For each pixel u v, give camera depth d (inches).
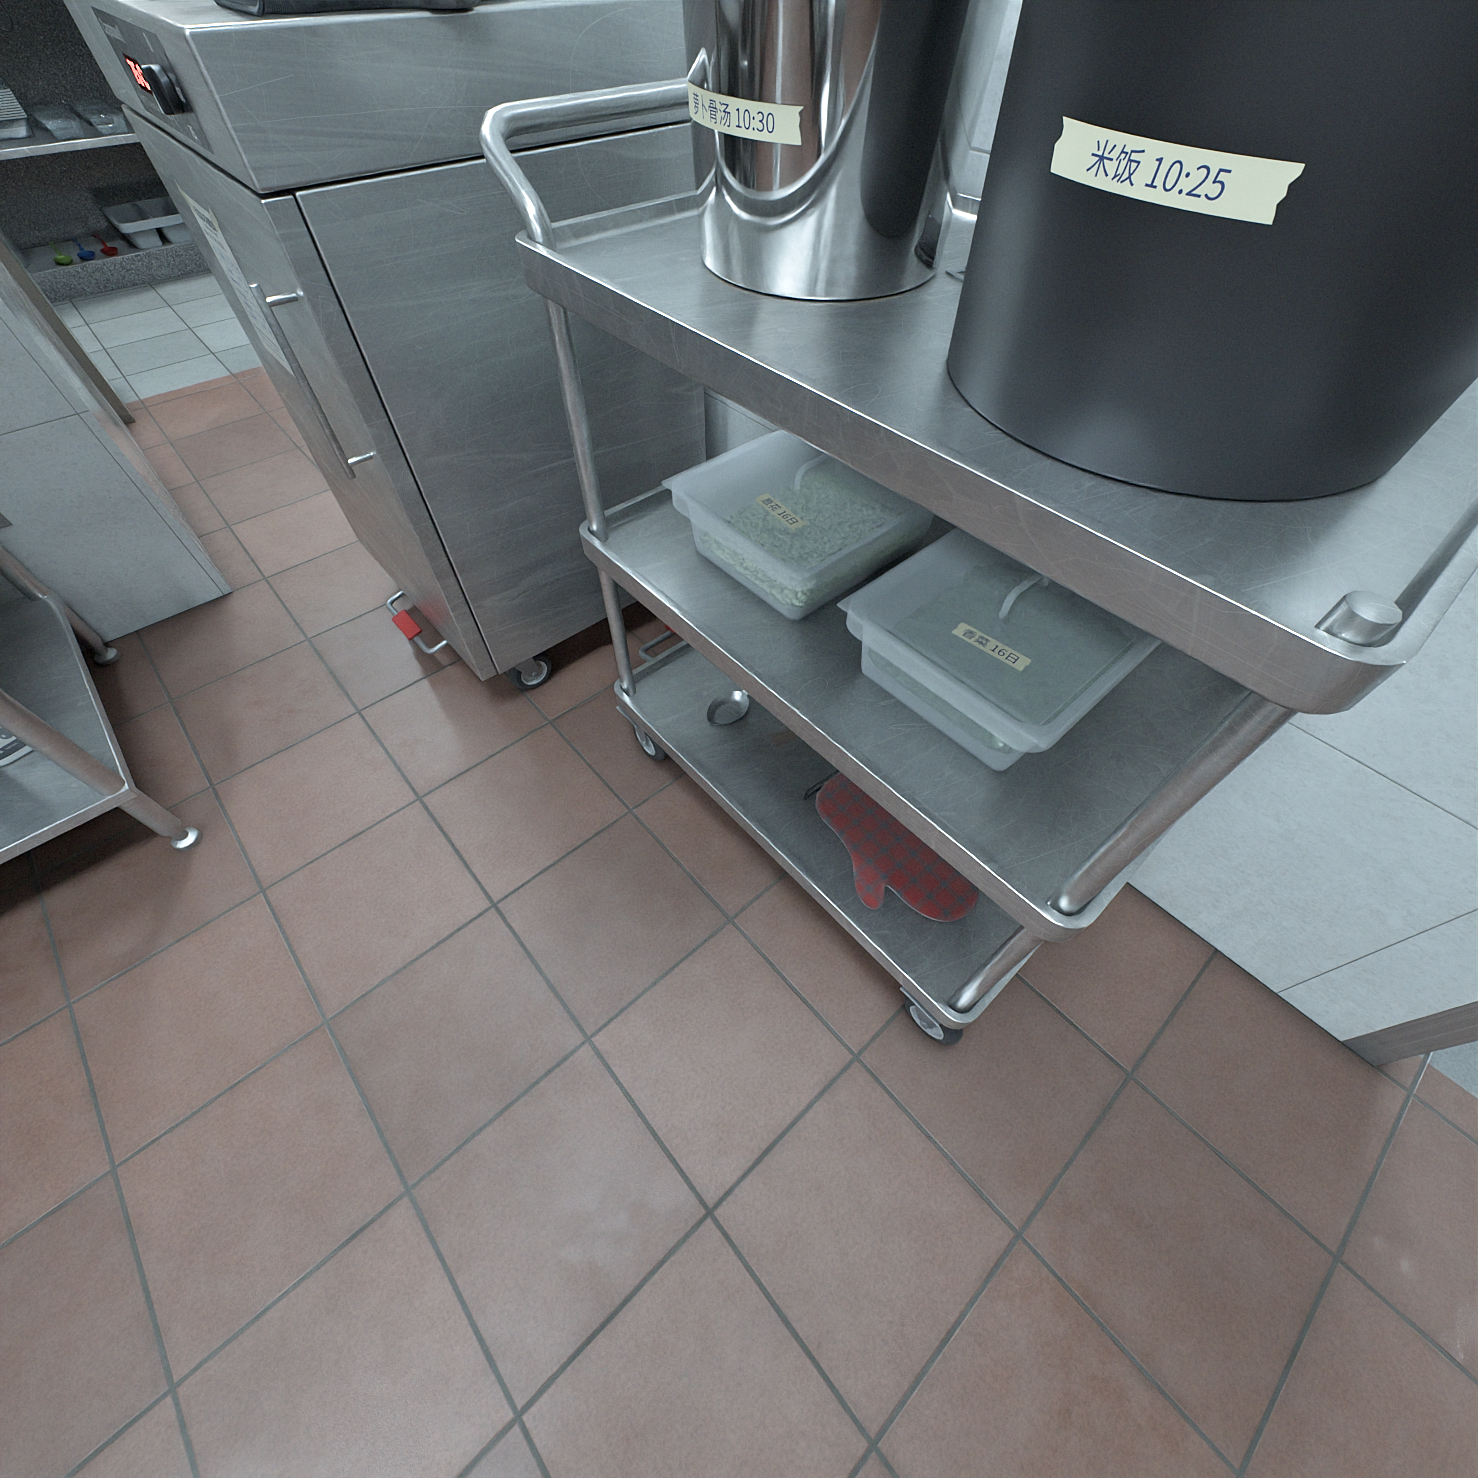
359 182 28.34
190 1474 28.88
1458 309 12.72
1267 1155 36.61
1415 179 11.14
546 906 44.97
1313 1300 32.87
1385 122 10.74
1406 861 31.90
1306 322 13.04
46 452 49.71
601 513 35.55
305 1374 30.84
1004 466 17.20
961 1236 34.27
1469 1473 29.33
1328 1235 34.47
